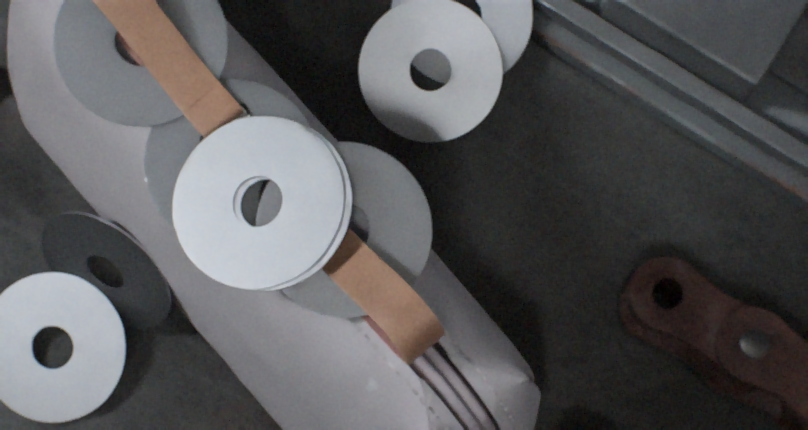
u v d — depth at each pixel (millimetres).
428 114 743
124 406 723
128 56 623
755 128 727
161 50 612
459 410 606
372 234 607
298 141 605
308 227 598
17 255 733
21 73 678
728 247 741
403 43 743
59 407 719
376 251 606
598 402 728
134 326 721
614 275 737
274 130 607
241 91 618
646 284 702
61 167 716
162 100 615
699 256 740
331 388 627
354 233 605
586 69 746
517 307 734
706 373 720
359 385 616
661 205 743
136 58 620
